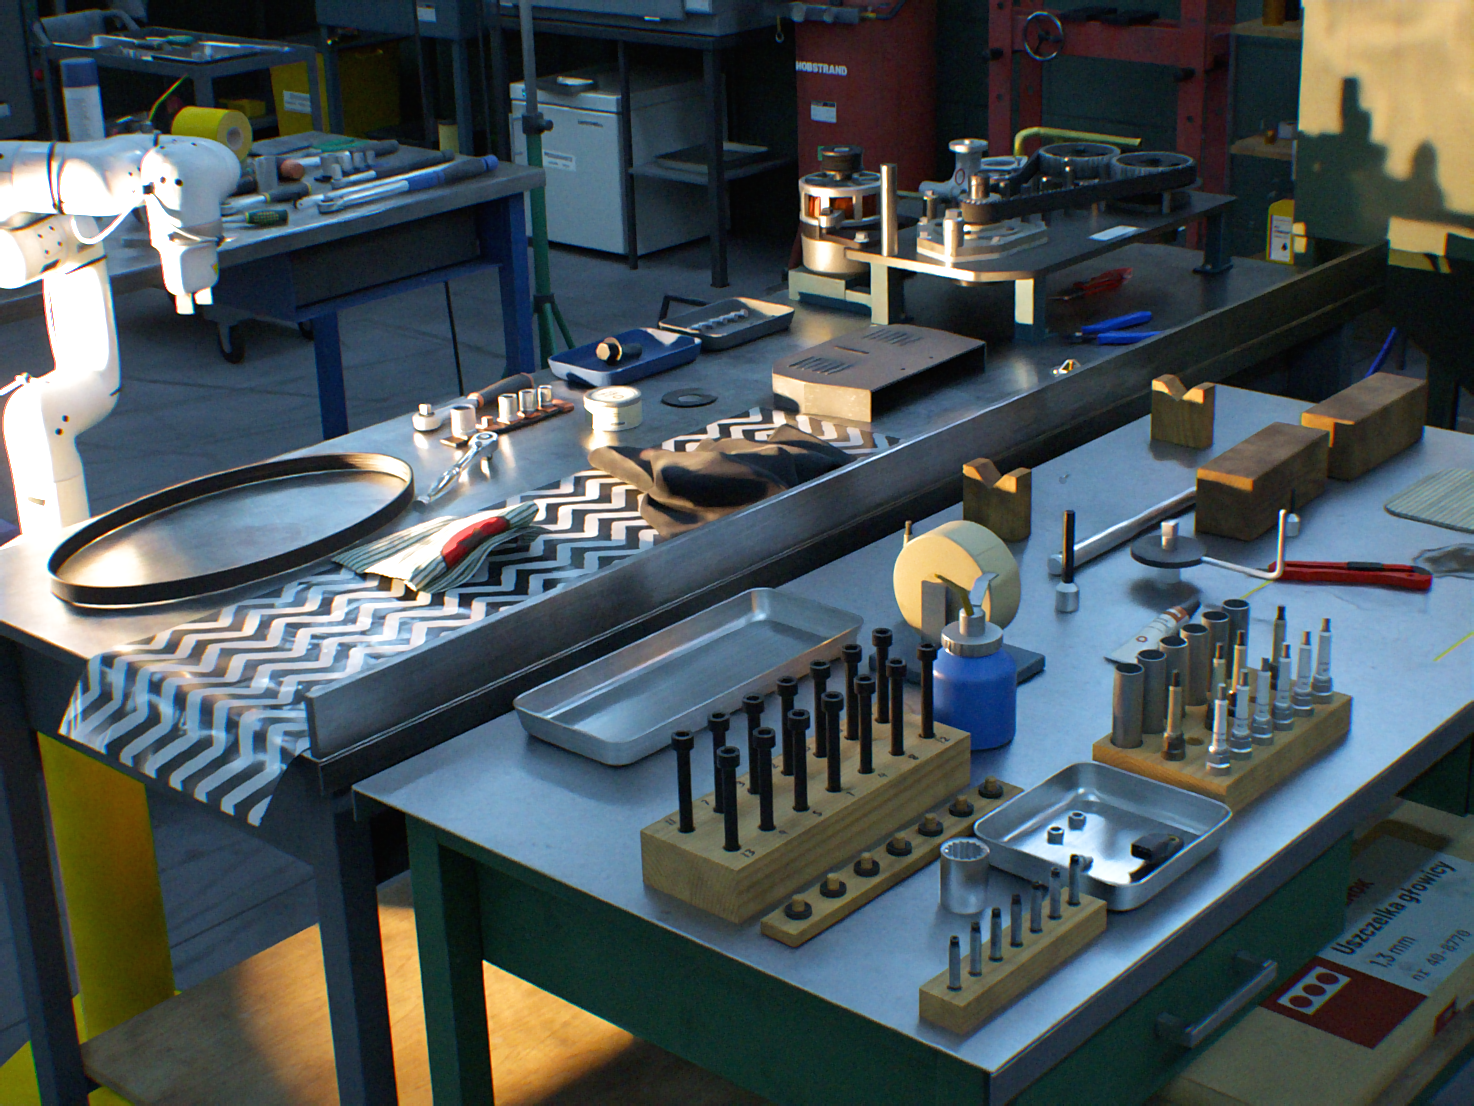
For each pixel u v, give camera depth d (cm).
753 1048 175.7
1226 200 330.8
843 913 167.4
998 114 604.5
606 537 239.3
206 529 245.8
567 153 699.4
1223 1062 216.7
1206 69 560.0
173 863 353.4
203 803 221.5
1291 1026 222.0
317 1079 252.5
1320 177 340.0
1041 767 189.1
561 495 252.0
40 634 219.9
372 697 195.3
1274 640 193.8
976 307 319.6
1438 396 393.6
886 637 184.7
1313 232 343.5
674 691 204.6
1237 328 296.2
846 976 160.0
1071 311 316.1
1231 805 180.0
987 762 190.3
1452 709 196.8
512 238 425.6
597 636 215.4
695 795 186.5
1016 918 158.0
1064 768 182.4
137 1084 252.5
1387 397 256.4
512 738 197.5
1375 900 243.7
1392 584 223.0
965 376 289.1
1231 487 234.4
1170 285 327.5
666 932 172.2
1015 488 235.2
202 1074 254.0
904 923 166.5
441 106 818.4
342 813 199.7
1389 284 341.6
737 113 712.4
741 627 217.7
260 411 571.1
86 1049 259.3
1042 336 302.3
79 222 264.1
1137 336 299.7
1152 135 623.9
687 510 244.3
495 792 188.1
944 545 201.7
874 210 319.9
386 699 196.6
